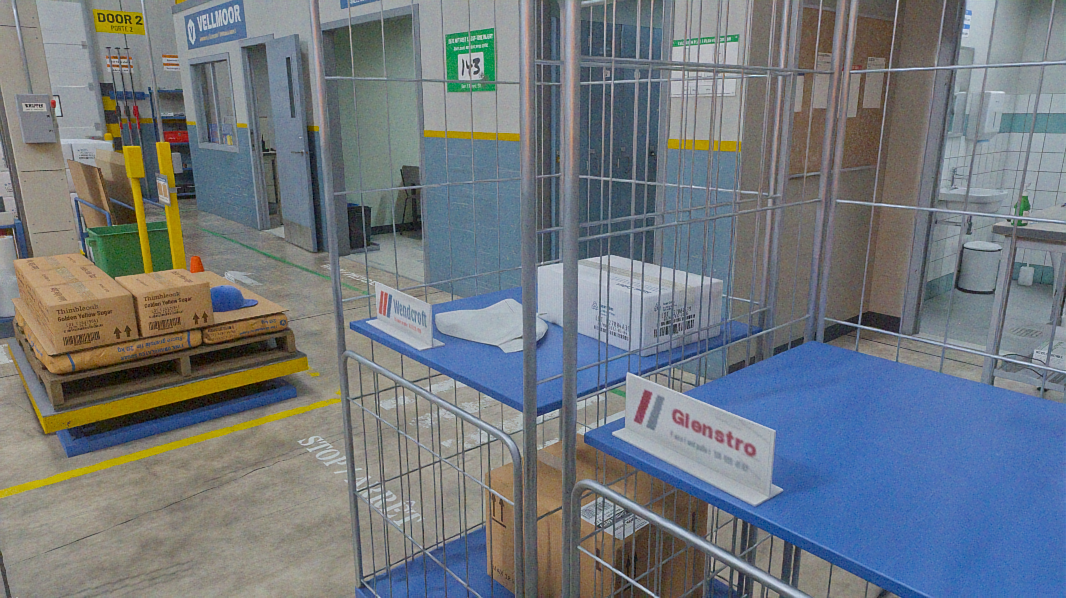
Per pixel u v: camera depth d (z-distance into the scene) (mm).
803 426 1116
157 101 4088
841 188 4151
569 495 1110
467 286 5397
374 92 7886
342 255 7034
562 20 1932
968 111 5160
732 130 3439
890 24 4118
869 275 4624
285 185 7542
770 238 1574
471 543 2036
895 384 1284
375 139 8002
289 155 7287
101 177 4774
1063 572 766
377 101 7930
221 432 3198
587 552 1096
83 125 10632
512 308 1712
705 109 3534
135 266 4556
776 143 1521
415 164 8398
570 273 1018
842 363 1390
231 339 3351
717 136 3508
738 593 1811
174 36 11259
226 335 3319
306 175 6977
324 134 1552
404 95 8133
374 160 8043
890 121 4395
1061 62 1131
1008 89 5618
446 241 5511
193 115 9784
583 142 4719
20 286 3644
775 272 1401
